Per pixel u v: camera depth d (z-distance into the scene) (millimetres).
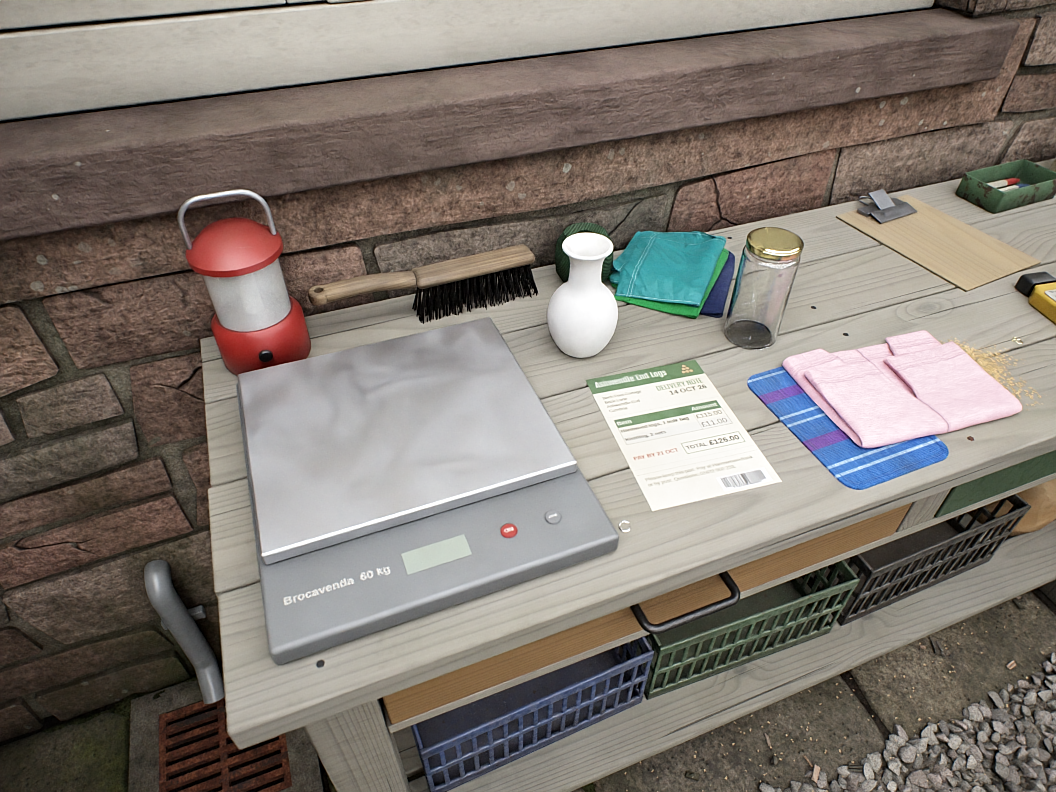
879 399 801
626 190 1026
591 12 921
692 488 727
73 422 937
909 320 947
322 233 892
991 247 1082
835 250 1083
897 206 1164
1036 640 1441
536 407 753
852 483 729
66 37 734
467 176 916
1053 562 1341
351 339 915
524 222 1001
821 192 1175
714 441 777
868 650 1208
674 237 1054
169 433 1016
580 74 881
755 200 1140
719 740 1290
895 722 1319
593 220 1048
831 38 997
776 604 1268
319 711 573
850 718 1322
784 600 1274
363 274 957
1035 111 1264
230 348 820
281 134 770
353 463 693
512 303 976
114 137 732
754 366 875
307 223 877
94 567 1117
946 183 1256
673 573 653
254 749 1274
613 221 1064
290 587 607
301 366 804
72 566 1098
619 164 991
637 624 770
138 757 1263
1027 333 926
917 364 851
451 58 892
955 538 1178
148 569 1145
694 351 897
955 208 1185
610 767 1067
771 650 1188
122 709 1329
